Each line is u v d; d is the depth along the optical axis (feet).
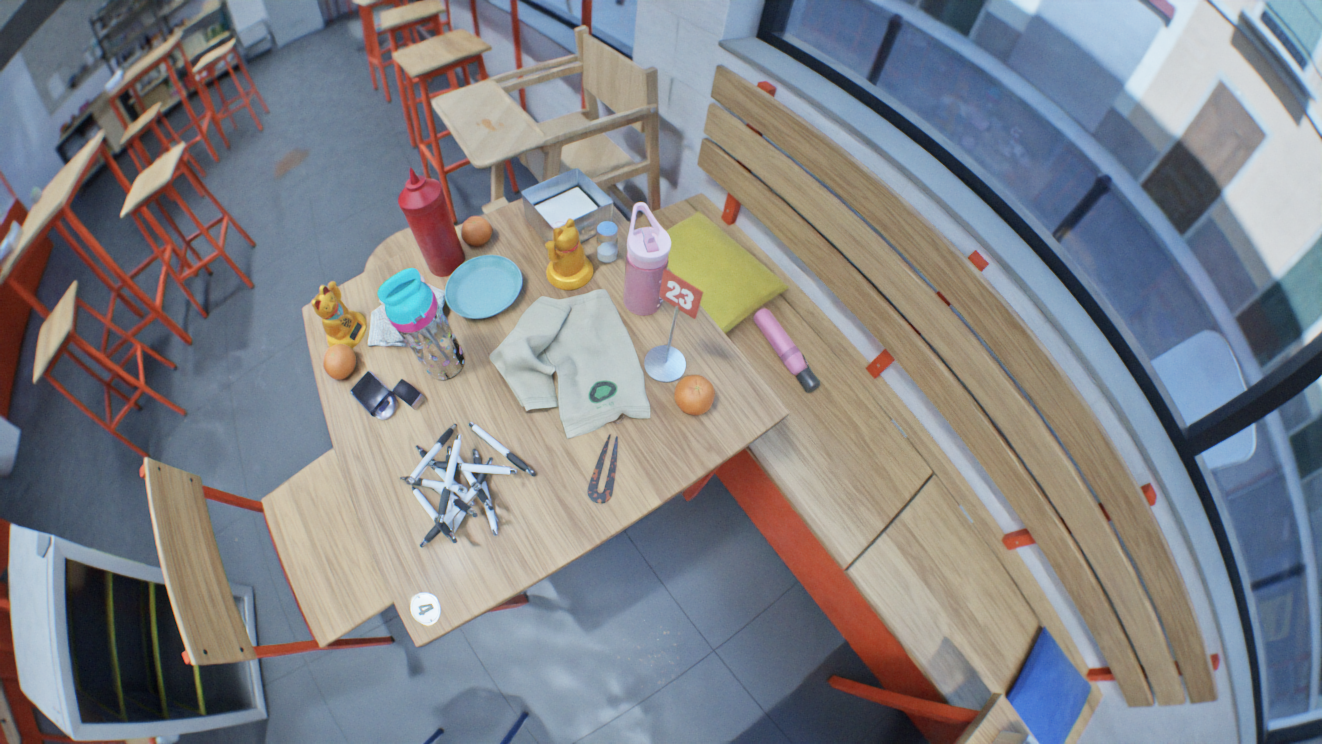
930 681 2.520
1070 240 8.869
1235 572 1.190
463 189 6.393
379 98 7.781
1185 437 1.663
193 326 4.682
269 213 5.911
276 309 5.024
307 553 2.462
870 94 2.844
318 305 2.023
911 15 16.884
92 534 2.672
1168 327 8.202
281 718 2.652
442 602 1.759
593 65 3.941
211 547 1.719
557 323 2.461
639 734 3.325
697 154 4.360
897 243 2.779
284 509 2.573
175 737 1.834
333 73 8.557
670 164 4.844
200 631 1.240
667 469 2.205
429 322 1.875
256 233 5.670
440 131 7.155
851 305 3.455
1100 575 2.102
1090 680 2.324
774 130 3.155
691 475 2.203
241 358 4.590
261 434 4.173
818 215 3.269
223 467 3.863
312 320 2.372
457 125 3.312
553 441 2.211
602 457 2.186
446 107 3.457
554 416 2.275
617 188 5.519
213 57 5.033
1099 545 2.081
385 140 6.978
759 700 3.571
